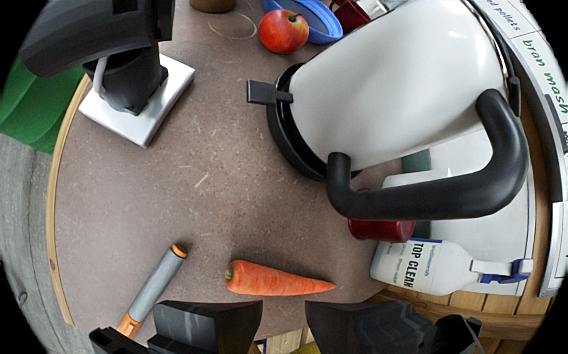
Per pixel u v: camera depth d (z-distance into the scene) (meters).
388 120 0.105
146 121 0.111
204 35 0.155
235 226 0.159
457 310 0.154
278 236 0.181
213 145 0.156
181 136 0.141
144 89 0.093
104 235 0.092
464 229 0.212
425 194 0.069
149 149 0.124
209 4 0.140
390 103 0.096
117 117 0.096
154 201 0.123
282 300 0.173
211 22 0.159
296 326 0.177
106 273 0.085
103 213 0.094
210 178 0.152
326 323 0.064
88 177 0.088
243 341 0.060
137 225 0.112
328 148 0.159
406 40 0.066
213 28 0.161
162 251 0.120
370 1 0.265
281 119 0.176
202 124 0.152
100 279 0.079
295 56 0.225
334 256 0.219
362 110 0.113
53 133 0.296
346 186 0.133
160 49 0.127
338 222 0.228
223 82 0.166
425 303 0.223
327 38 0.234
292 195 0.195
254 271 0.135
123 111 0.098
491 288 0.116
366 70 0.095
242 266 0.133
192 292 0.127
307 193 0.206
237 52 0.177
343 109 0.123
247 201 0.168
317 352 0.205
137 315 0.081
